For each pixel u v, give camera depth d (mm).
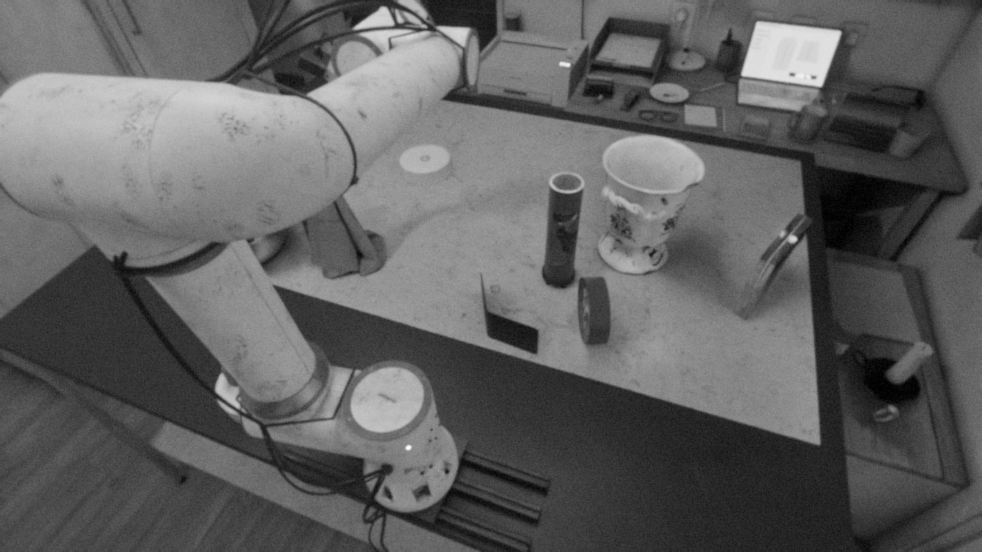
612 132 1515
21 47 1446
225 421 886
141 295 1099
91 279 1137
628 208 940
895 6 1729
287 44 2828
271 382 578
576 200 913
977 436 1175
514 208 1275
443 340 999
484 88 2109
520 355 969
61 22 1526
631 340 987
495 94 2110
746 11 1914
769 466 810
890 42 1808
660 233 1020
